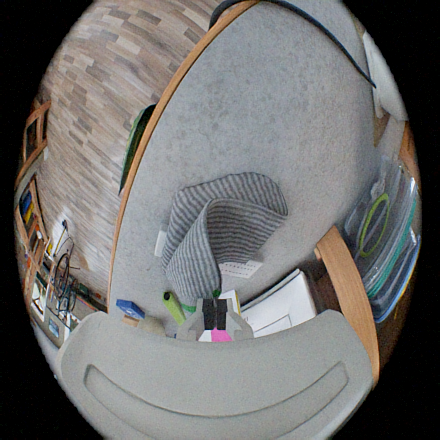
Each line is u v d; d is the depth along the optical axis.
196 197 0.132
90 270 1.910
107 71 0.495
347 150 0.123
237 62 0.075
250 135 0.112
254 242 0.172
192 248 0.120
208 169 0.126
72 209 1.057
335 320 0.051
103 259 1.721
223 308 0.097
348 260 0.169
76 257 1.626
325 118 0.100
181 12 0.409
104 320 0.053
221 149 0.116
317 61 0.064
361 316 0.098
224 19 0.052
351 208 0.210
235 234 0.166
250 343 0.058
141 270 0.207
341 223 0.234
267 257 0.234
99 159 0.891
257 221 0.158
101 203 1.154
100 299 2.949
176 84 0.079
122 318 0.429
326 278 0.441
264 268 0.258
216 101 0.092
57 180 0.738
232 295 0.284
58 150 0.573
